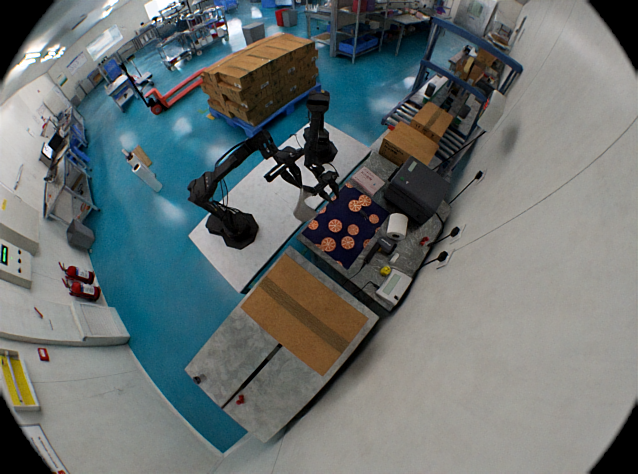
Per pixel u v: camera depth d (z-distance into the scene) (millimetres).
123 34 3443
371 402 494
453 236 838
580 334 107
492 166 844
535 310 220
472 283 486
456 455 153
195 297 1697
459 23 4351
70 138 1851
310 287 757
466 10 3638
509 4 2192
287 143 1305
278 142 2240
